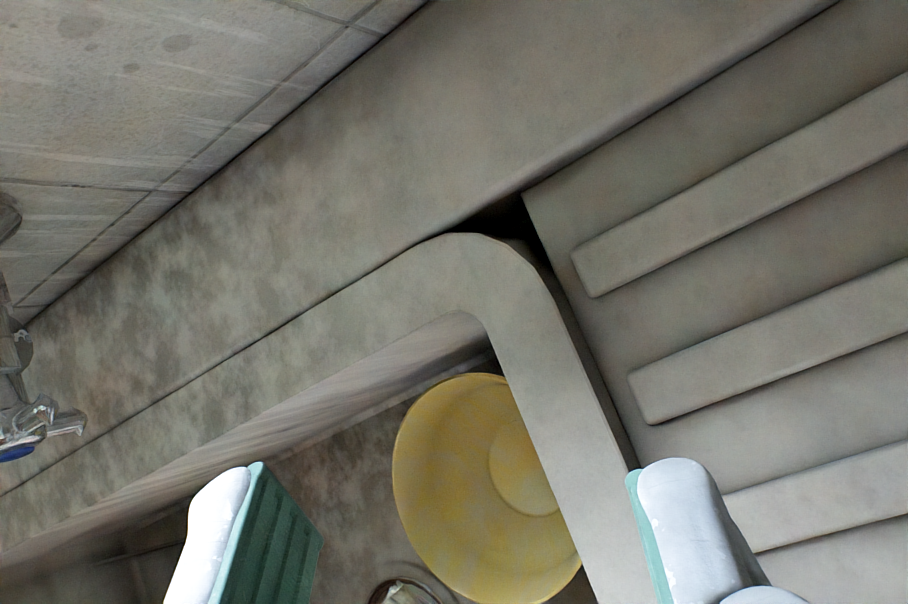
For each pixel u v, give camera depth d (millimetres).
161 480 535
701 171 314
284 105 407
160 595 755
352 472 624
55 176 389
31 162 370
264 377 430
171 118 379
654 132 323
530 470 535
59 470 534
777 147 293
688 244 312
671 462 134
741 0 292
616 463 325
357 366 407
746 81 304
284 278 419
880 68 280
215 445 478
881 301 278
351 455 624
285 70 377
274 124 421
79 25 297
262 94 389
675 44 305
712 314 314
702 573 116
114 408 500
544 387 341
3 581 684
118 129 371
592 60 323
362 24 365
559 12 330
